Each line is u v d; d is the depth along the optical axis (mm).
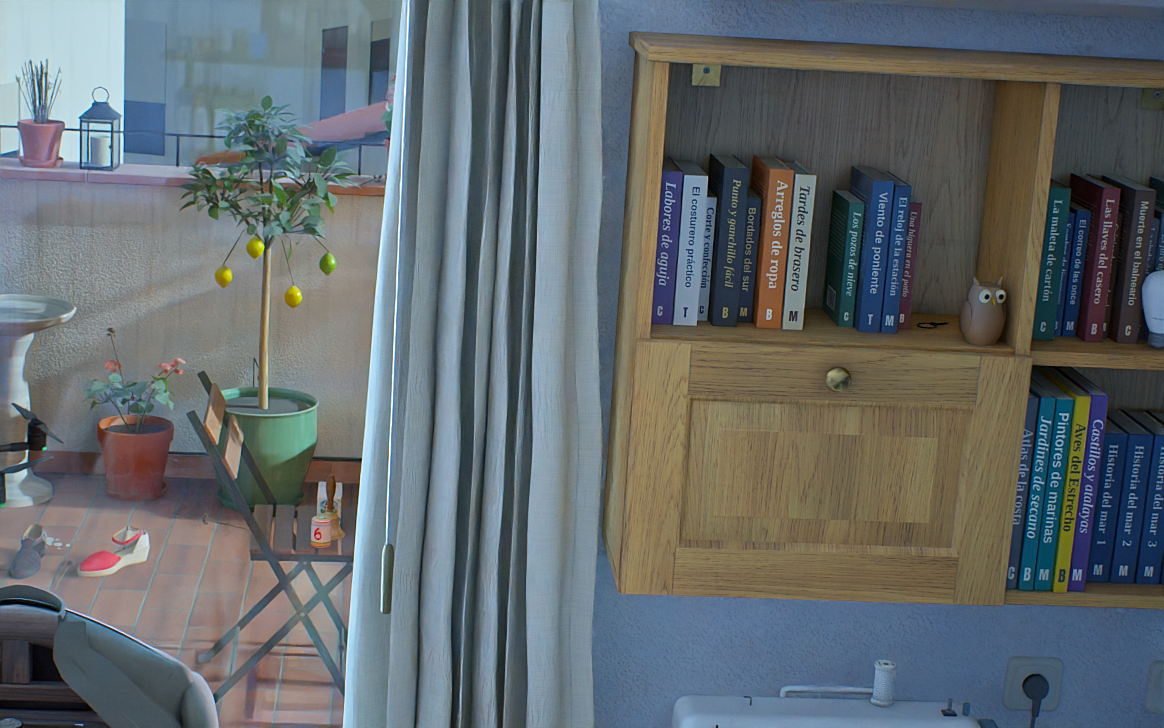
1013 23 2831
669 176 2688
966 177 2870
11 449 5503
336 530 5074
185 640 5546
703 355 2656
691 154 2835
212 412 4991
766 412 2687
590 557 2822
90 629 2697
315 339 6932
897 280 2749
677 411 2672
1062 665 3062
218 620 5706
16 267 6801
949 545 2753
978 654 3057
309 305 6902
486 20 2660
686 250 2715
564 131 2645
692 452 2695
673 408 2670
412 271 2728
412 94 2660
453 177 2676
